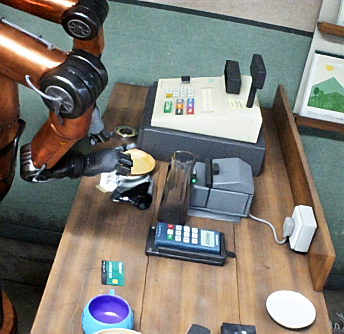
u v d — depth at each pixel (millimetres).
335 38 2169
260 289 1374
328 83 2240
